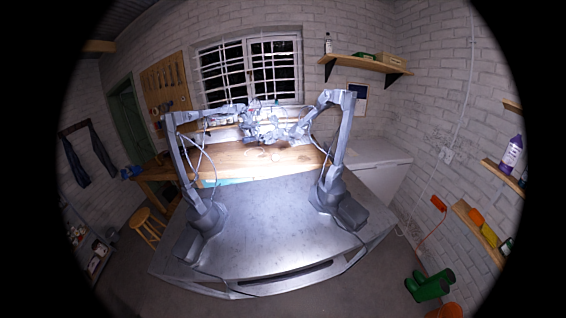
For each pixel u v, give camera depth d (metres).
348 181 0.629
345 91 0.299
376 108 1.215
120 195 1.003
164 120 0.245
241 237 0.387
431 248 0.623
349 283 0.745
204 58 3.633
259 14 0.702
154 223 1.152
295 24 0.778
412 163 0.962
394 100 1.098
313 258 0.322
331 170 0.434
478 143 0.312
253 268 0.297
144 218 0.715
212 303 0.587
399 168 0.930
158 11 0.416
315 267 0.740
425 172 0.807
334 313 0.560
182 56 0.769
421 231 0.782
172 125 0.264
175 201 1.318
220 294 0.523
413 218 0.910
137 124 1.304
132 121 1.191
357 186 0.589
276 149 1.020
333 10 0.699
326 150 1.220
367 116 1.263
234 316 0.535
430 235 0.671
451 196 0.530
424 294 0.375
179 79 0.860
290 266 0.305
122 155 1.107
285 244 0.368
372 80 1.054
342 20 0.749
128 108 1.069
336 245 0.351
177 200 1.338
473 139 0.348
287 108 1.181
